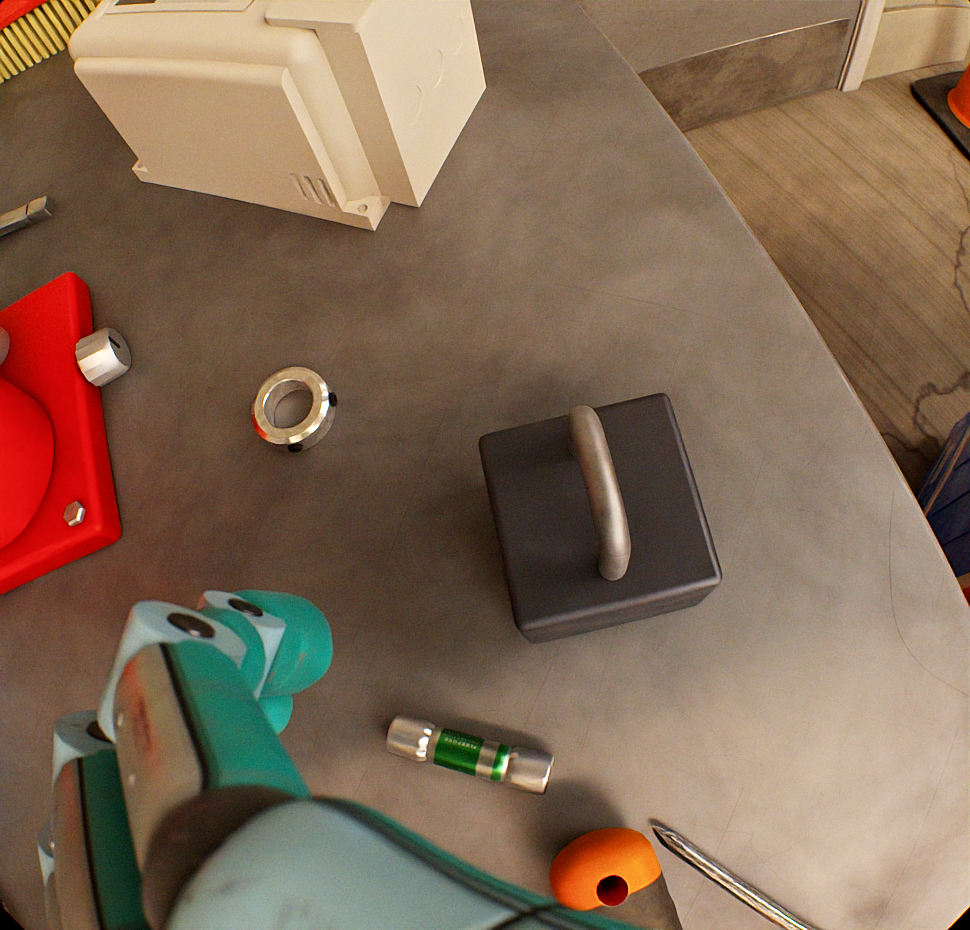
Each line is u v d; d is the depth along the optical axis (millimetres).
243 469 271
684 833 208
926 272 1232
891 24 1248
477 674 234
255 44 225
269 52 225
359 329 286
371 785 226
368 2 215
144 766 59
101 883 63
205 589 257
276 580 254
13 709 250
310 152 262
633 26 1101
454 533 252
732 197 1341
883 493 235
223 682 74
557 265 284
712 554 193
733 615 229
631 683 226
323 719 235
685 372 261
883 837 196
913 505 232
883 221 1282
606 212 290
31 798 236
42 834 101
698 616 231
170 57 240
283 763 62
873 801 201
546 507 204
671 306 271
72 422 270
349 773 228
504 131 313
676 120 1356
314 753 231
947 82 1368
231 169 295
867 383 1175
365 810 51
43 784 238
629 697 225
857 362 1191
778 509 239
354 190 291
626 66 319
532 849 212
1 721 249
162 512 270
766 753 212
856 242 1273
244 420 279
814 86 1382
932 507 884
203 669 75
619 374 264
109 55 249
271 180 293
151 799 55
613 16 1069
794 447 245
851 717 212
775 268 271
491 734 227
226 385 286
